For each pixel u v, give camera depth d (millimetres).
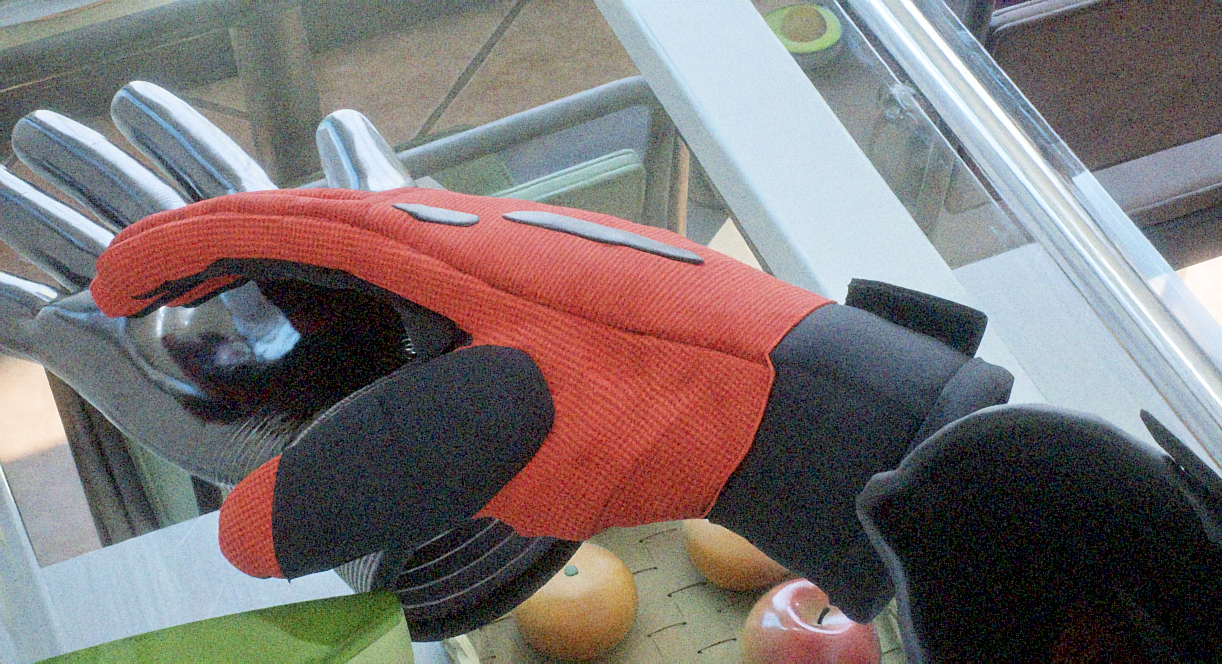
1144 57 1628
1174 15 1595
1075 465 417
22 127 701
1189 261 1965
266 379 594
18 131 701
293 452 525
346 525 518
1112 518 441
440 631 563
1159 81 1665
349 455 518
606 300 524
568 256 532
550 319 525
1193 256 1962
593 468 516
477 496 518
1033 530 444
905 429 507
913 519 436
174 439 592
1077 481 426
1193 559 448
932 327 564
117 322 618
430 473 515
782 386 513
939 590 431
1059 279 1277
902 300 554
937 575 433
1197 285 2483
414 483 516
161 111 702
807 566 521
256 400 588
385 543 522
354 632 524
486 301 529
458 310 531
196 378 601
